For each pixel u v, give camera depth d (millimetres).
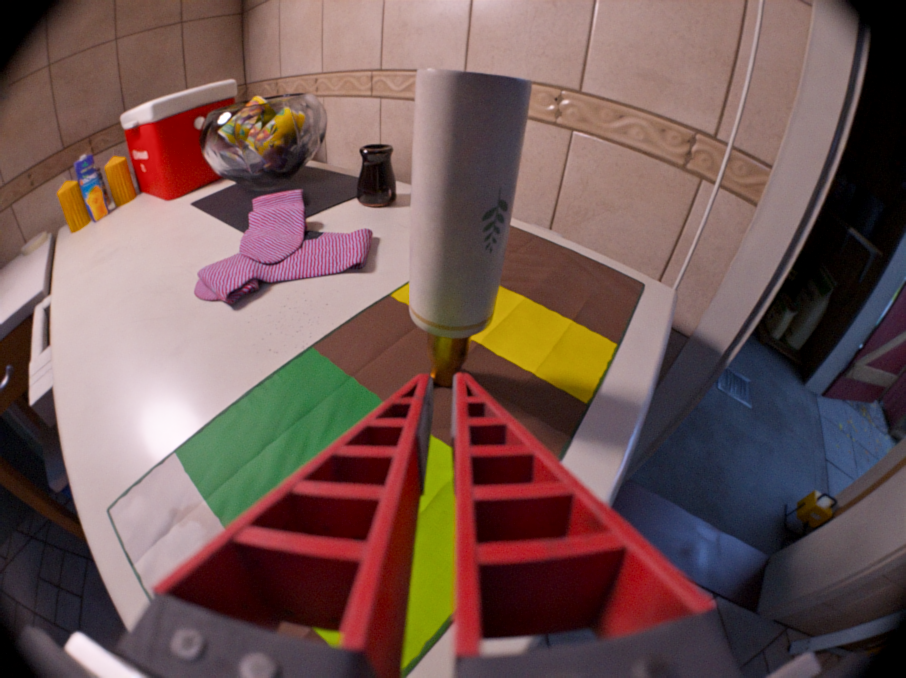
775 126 264
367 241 401
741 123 295
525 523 62
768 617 657
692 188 394
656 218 455
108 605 568
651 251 489
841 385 1357
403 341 300
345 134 723
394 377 271
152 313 305
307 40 602
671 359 561
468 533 50
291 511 61
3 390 292
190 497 180
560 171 508
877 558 326
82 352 252
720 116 311
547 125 473
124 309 306
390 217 479
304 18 562
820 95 188
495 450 77
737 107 286
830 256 1557
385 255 402
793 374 1612
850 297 1221
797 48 175
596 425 253
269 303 327
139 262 381
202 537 164
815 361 1490
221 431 220
